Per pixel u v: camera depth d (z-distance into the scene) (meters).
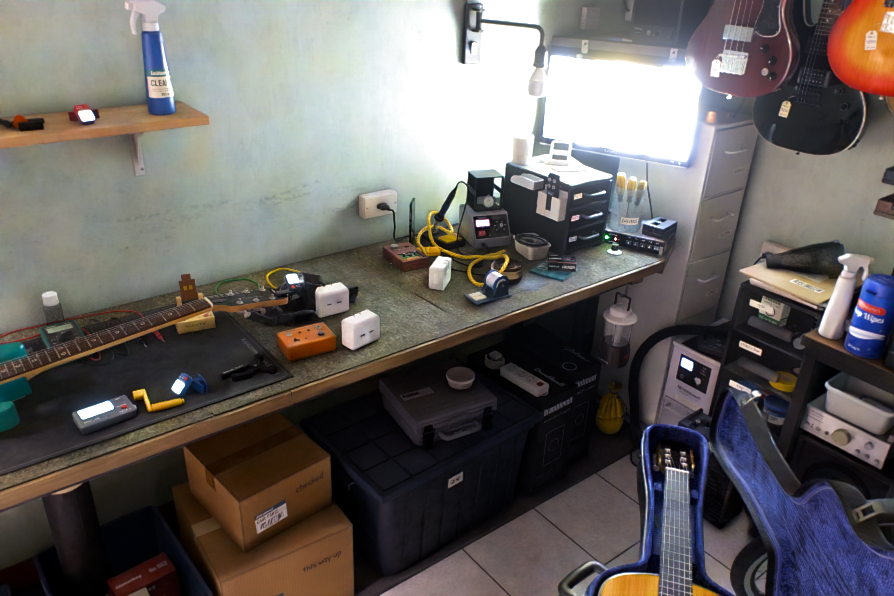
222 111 1.848
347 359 1.672
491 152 2.473
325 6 1.911
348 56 2.007
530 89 2.131
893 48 1.805
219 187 1.921
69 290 1.784
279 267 2.115
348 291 1.855
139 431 1.407
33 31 1.534
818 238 2.399
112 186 1.753
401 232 2.364
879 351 1.869
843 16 1.886
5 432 1.384
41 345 1.672
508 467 2.272
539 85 2.116
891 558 1.035
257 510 1.798
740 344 2.285
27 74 1.557
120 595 1.783
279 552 1.828
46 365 1.437
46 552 1.845
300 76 1.942
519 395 2.338
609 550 2.240
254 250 2.057
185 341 1.712
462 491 2.142
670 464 1.713
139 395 1.487
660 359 2.677
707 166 2.326
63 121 1.546
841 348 1.925
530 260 2.227
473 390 2.170
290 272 2.086
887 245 2.233
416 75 2.168
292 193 2.062
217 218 1.951
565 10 2.435
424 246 2.297
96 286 1.821
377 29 2.030
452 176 2.407
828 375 2.284
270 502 1.819
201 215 1.920
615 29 2.617
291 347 1.630
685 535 1.501
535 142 2.586
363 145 2.147
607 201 2.287
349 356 1.684
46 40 1.555
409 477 1.956
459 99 2.302
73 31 1.579
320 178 2.100
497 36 2.300
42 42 1.552
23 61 1.544
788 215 2.461
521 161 2.315
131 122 1.559
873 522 1.135
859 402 1.974
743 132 2.377
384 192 2.231
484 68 2.316
